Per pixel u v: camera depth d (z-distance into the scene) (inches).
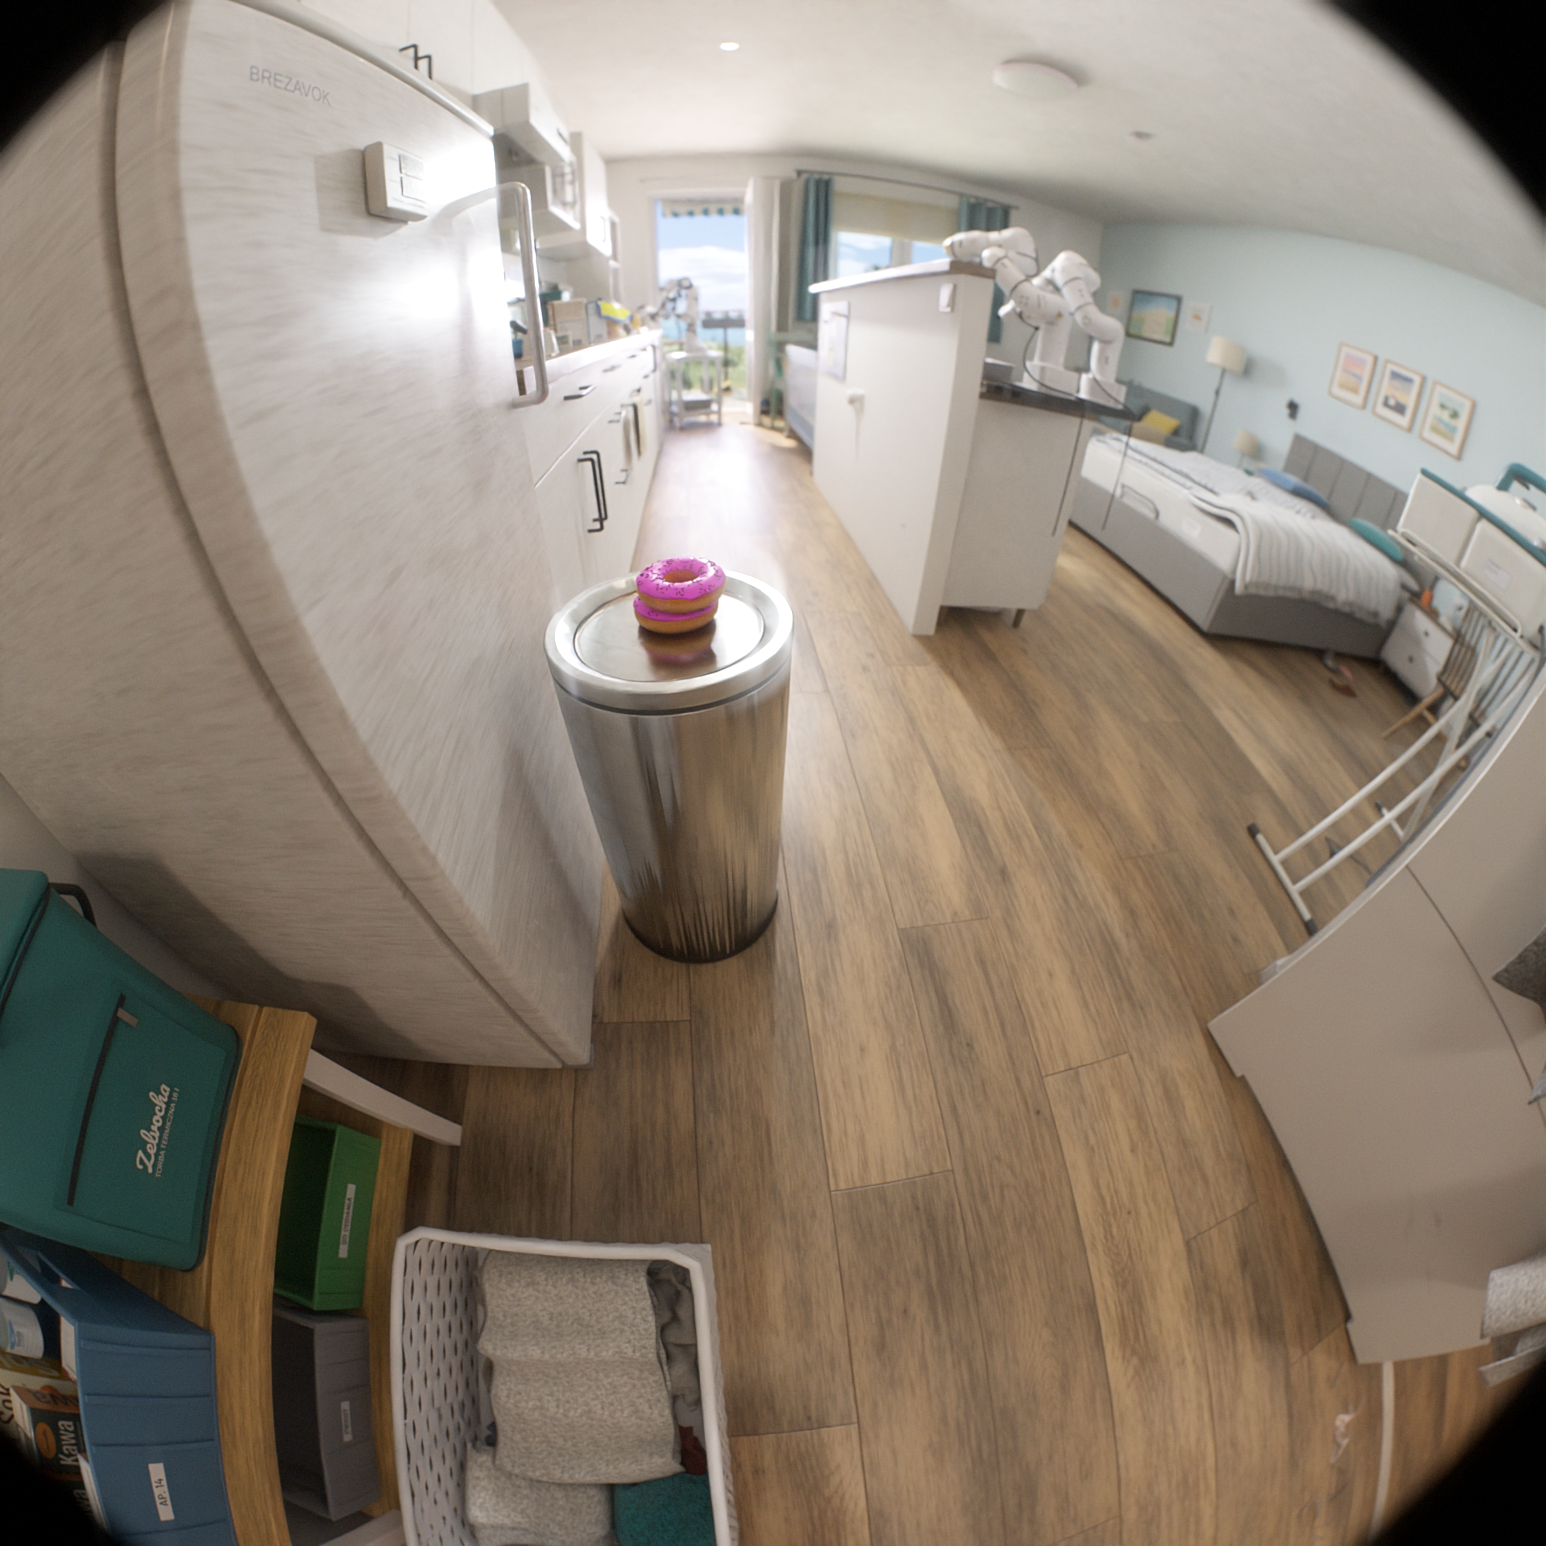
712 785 25.89
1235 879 41.87
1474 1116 9.38
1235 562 64.27
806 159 115.66
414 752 15.08
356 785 12.90
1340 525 75.34
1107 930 39.43
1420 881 15.69
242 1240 10.74
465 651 18.88
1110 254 127.02
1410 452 54.14
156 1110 10.34
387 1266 18.90
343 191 6.48
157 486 6.26
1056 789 50.34
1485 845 11.55
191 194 2.68
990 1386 18.18
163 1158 9.81
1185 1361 15.90
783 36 41.09
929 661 65.02
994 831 46.88
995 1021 35.05
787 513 100.84
